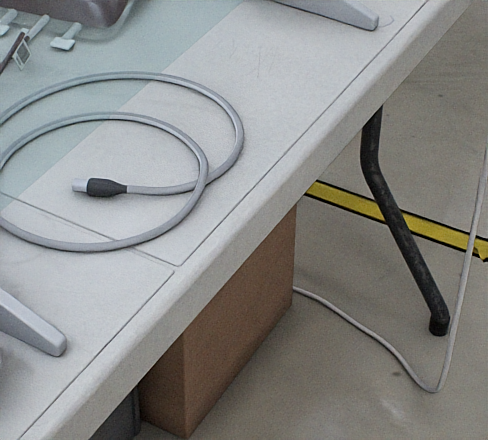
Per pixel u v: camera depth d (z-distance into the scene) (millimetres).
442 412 1672
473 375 1723
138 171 879
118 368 747
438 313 1756
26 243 820
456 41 2381
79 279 794
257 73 975
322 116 934
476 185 2045
